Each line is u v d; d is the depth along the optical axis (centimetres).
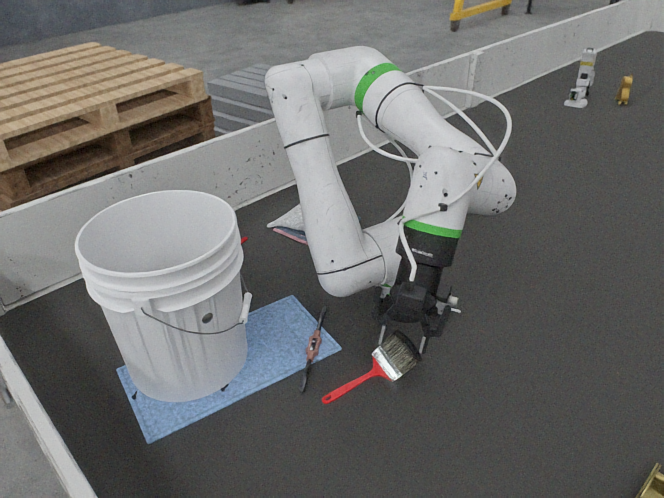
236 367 117.4
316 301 139.5
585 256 153.0
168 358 104.6
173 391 110.6
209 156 165.5
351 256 114.2
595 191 184.0
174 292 94.9
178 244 122.7
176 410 111.1
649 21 367.1
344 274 114.3
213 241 120.3
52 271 145.3
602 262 150.4
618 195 181.4
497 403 111.1
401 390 114.6
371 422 108.1
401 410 110.3
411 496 94.8
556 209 174.7
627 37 356.1
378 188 189.3
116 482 98.3
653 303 135.6
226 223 113.3
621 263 149.8
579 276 145.4
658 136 221.2
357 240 115.4
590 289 140.8
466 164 86.2
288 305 137.7
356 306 137.5
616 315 132.3
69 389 116.9
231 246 103.2
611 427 105.5
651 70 295.4
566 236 161.6
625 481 96.0
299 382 117.1
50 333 131.7
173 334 101.1
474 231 165.1
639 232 162.5
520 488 95.5
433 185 85.7
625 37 356.2
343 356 123.2
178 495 96.0
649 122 233.8
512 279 145.1
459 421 107.7
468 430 105.9
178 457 102.4
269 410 111.1
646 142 216.5
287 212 177.1
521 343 125.2
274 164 185.4
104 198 147.2
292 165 115.5
